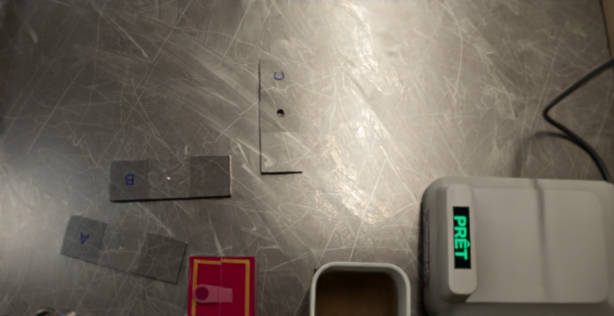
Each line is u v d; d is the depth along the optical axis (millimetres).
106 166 534
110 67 564
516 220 457
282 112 546
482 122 540
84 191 527
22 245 513
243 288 447
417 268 501
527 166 527
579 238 452
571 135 527
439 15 575
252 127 542
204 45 569
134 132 543
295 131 534
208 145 538
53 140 543
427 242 483
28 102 555
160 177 524
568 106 544
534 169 526
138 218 519
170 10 582
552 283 441
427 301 473
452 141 535
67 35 576
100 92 556
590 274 443
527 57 560
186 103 551
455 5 578
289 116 539
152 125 545
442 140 536
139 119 547
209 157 528
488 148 532
